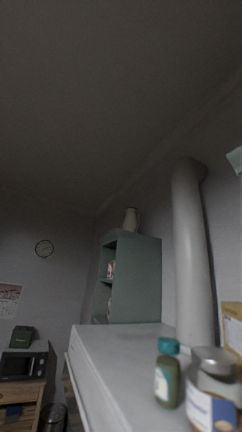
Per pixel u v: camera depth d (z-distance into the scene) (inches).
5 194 81.85
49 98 35.24
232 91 27.33
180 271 20.29
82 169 60.31
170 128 39.74
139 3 19.76
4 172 67.33
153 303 29.75
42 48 26.00
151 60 26.62
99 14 21.31
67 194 81.43
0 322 62.97
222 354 8.25
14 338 54.50
